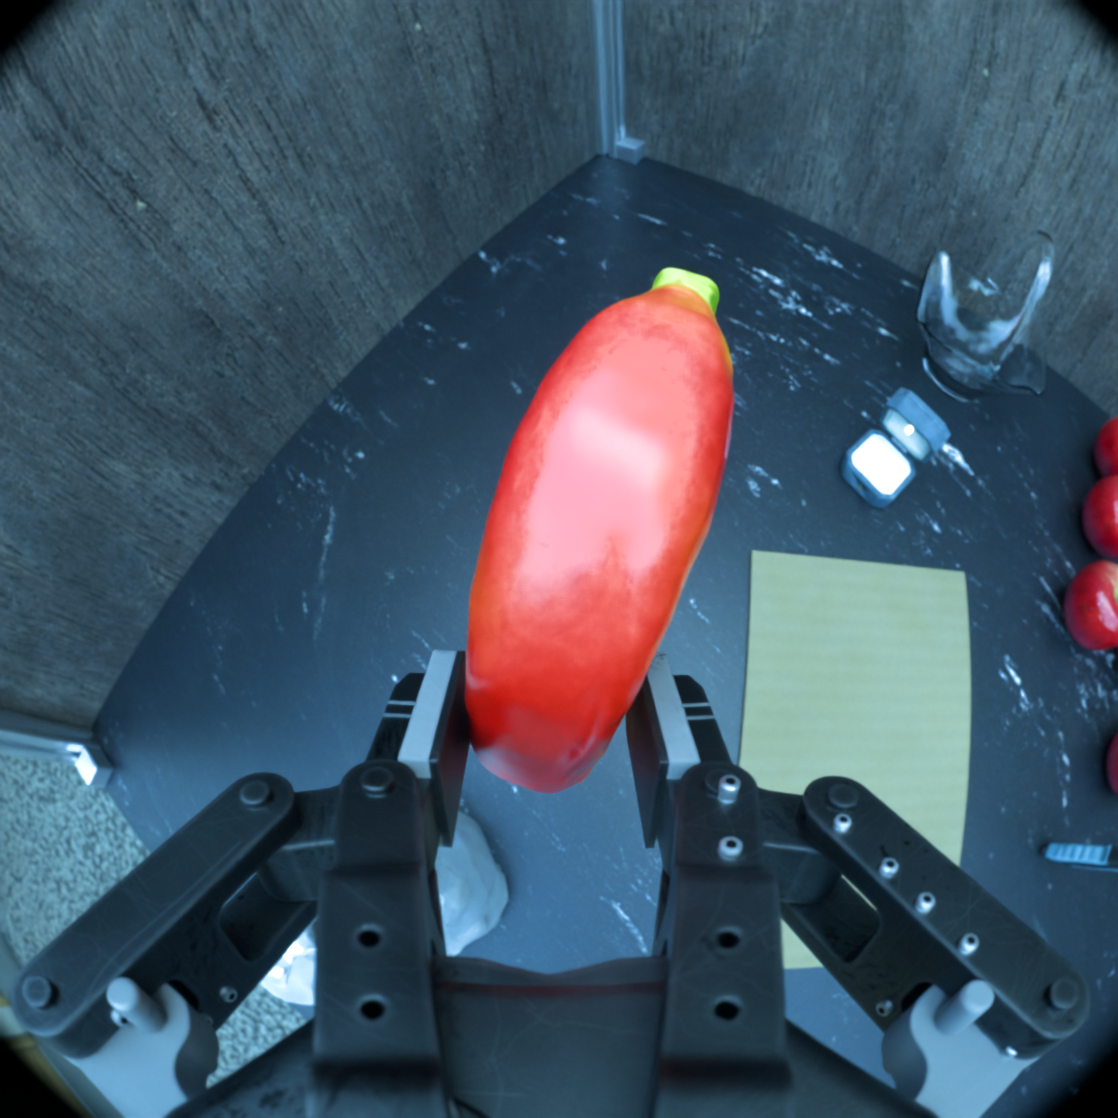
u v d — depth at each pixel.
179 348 0.356
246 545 0.484
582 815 0.385
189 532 0.461
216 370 0.400
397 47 0.332
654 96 0.556
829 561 0.435
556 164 0.611
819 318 0.531
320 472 0.504
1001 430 0.471
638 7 0.443
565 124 0.571
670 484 0.071
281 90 0.285
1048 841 0.327
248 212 0.337
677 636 0.428
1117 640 0.328
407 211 0.476
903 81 0.358
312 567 0.470
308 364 0.490
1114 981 0.242
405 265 0.521
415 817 0.072
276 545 0.481
